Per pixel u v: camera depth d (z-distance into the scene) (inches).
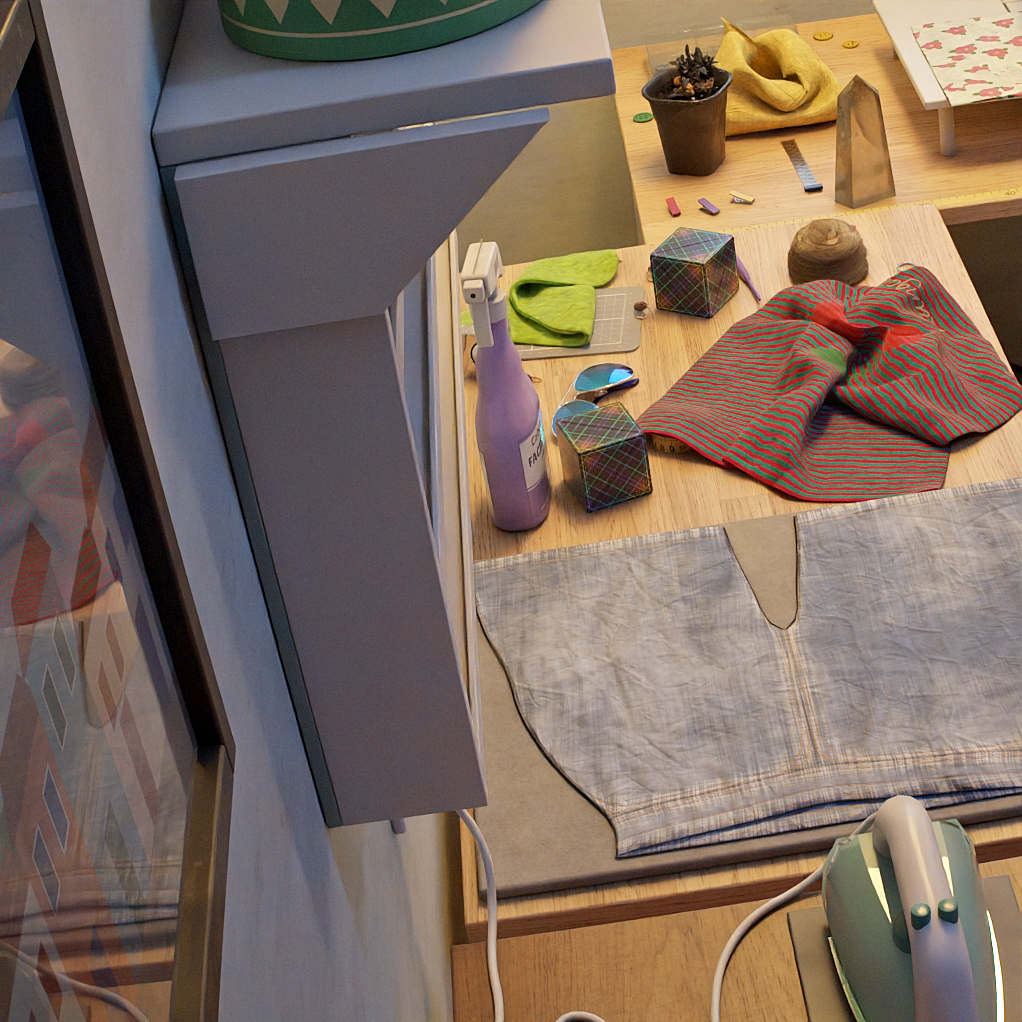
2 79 24.67
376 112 37.37
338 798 45.01
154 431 34.21
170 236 37.94
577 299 91.28
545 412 86.08
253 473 40.79
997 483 77.47
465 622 49.84
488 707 70.68
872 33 117.54
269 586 42.13
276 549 41.71
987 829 64.14
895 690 68.87
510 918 63.27
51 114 27.25
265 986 35.77
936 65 104.87
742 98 107.66
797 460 79.94
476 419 77.95
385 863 54.07
